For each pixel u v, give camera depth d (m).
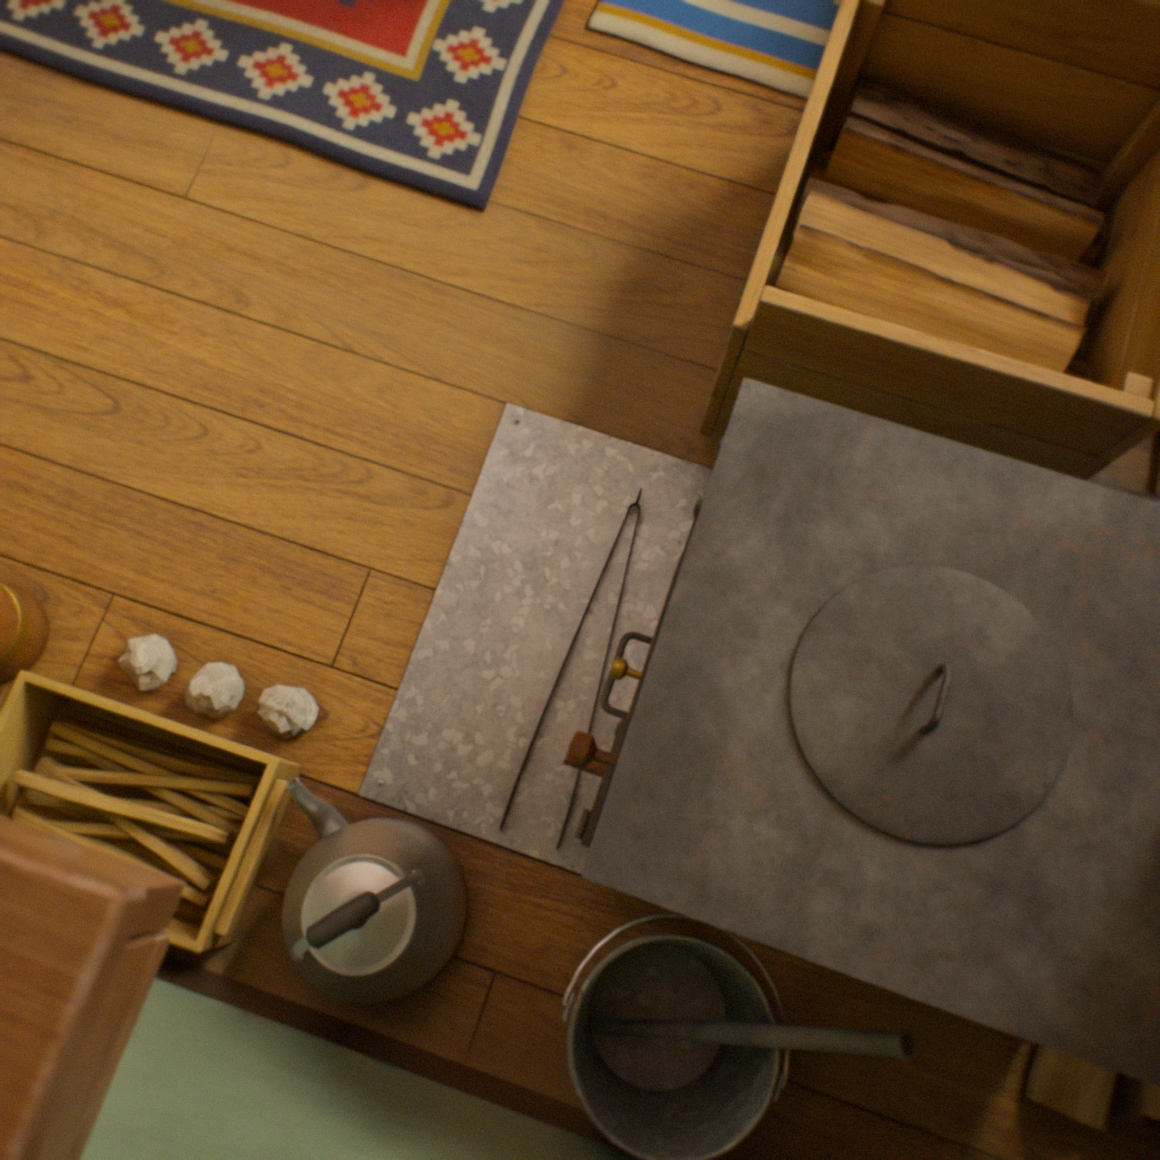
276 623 1.332
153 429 1.389
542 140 1.480
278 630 1.330
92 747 1.251
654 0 1.519
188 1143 0.725
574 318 1.422
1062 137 1.282
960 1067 1.218
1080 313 1.175
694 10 1.515
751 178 1.466
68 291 1.431
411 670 1.315
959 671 0.798
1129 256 1.192
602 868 0.773
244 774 1.257
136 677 1.287
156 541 1.356
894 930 0.763
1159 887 0.769
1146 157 1.233
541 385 1.401
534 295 1.429
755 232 1.449
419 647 1.321
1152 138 1.205
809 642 0.803
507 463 1.374
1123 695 0.799
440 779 1.286
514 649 1.320
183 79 1.488
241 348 1.413
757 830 0.778
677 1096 1.183
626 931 1.250
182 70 1.491
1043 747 0.785
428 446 1.383
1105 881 0.770
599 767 0.921
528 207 1.458
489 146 1.465
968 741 0.786
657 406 1.394
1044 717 0.790
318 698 1.311
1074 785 0.785
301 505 1.366
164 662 1.290
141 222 1.454
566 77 1.501
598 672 1.313
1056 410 1.026
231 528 1.359
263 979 1.240
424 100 1.480
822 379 1.115
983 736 0.787
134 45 1.499
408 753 1.293
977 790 0.779
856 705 0.792
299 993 1.236
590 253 1.442
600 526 1.355
